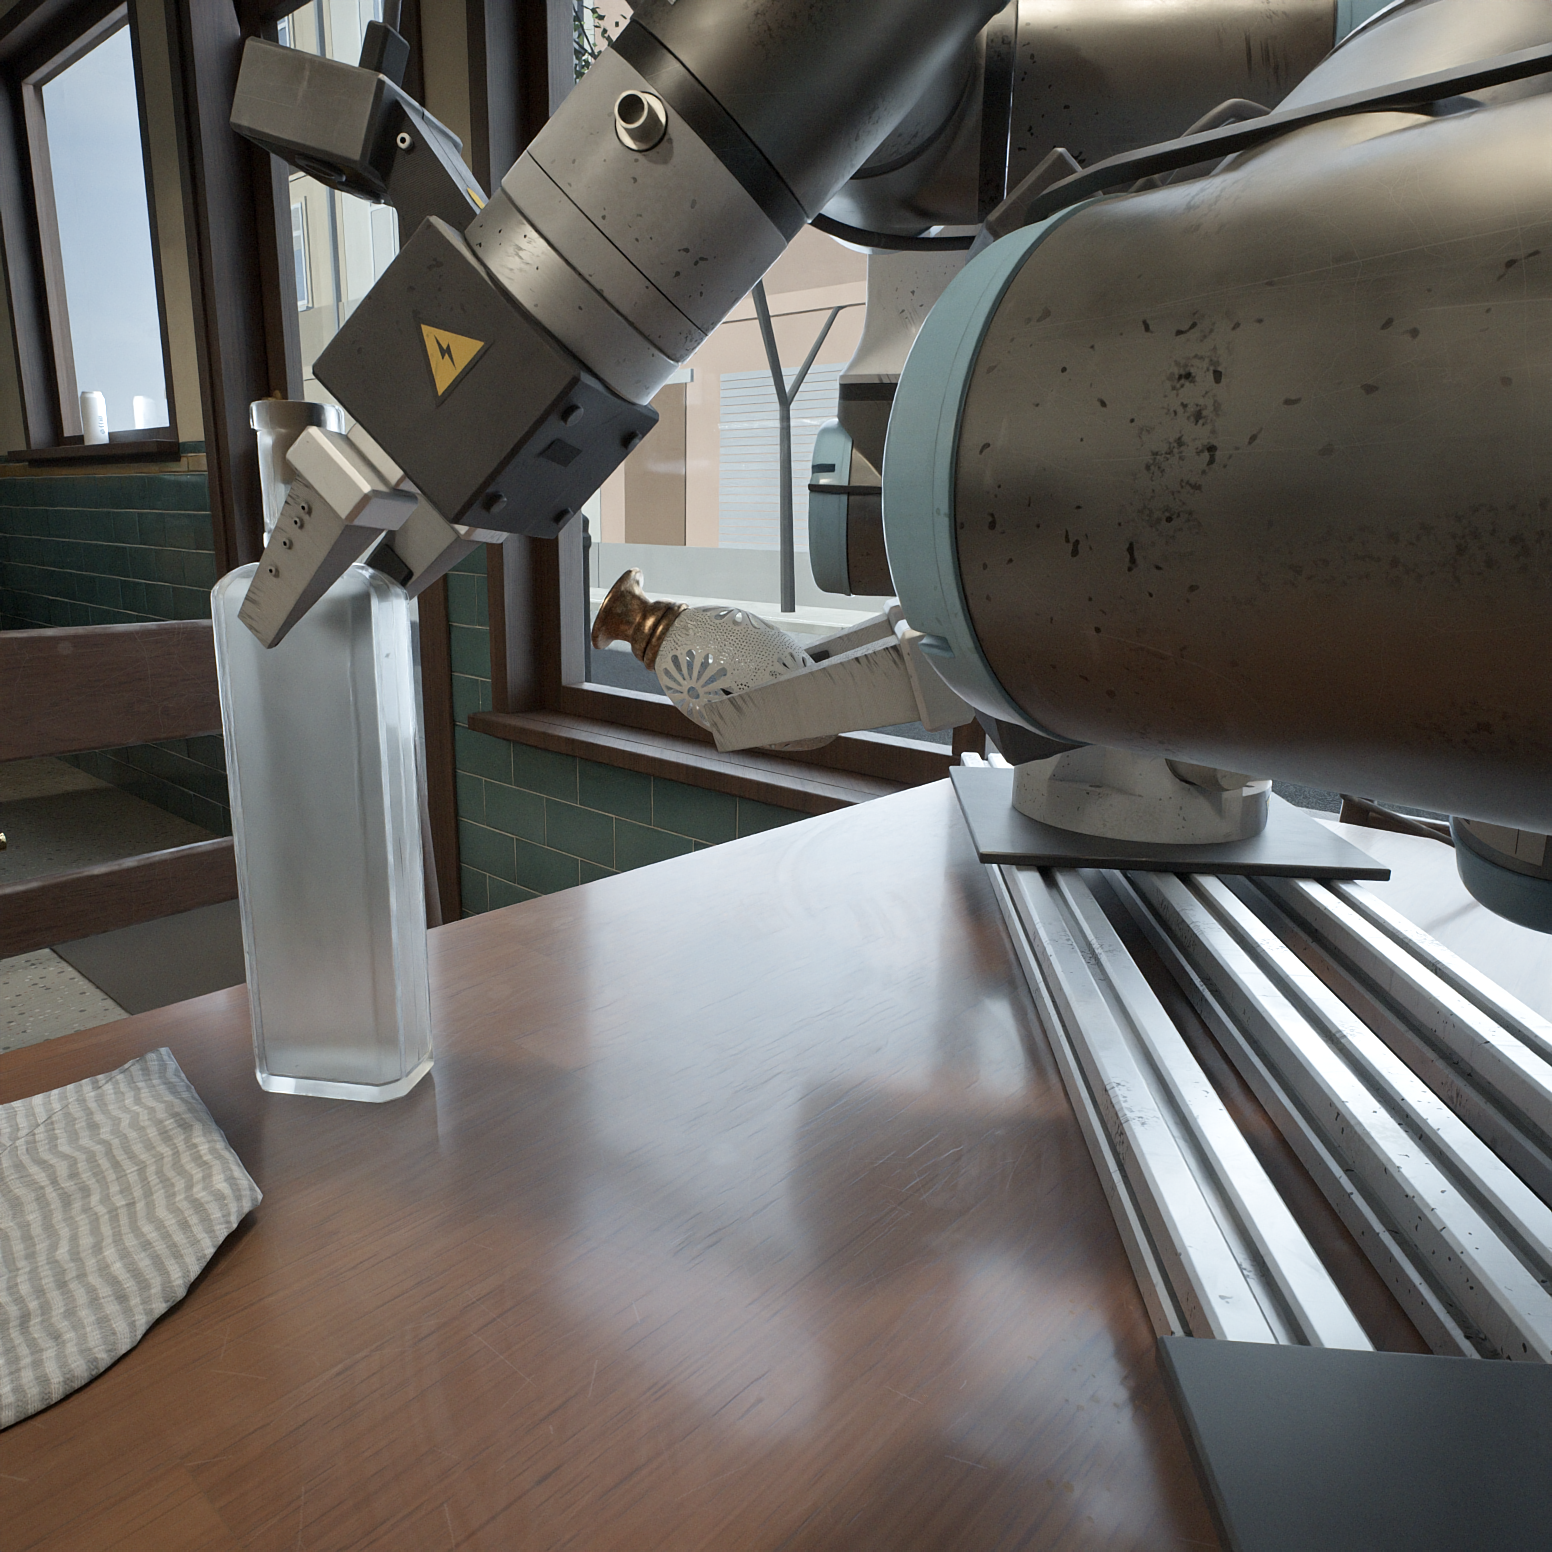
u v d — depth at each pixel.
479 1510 0.204
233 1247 0.275
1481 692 0.117
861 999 0.426
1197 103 0.306
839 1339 0.249
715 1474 0.213
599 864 2.012
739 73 0.247
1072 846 0.508
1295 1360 0.196
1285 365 0.124
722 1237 0.283
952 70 0.277
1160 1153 0.271
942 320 0.170
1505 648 0.113
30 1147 0.291
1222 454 0.130
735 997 0.425
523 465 0.280
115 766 3.673
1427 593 0.116
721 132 0.252
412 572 0.336
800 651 0.285
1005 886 0.525
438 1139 0.324
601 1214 0.291
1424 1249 0.251
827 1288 0.265
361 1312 0.254
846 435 0.534
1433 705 0.123
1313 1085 0.313
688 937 0.485
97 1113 0.308
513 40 1.892
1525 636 0.111
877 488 0.520
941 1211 0.296
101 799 3.551
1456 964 0.394
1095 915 0.436
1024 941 0.458
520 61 1.909
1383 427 0.116
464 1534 0.199
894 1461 0.217
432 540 0.333
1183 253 0.140
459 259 0.266
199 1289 0.260
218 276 2.653
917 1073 0.370
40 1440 0.217
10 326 3.668
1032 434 0.151
